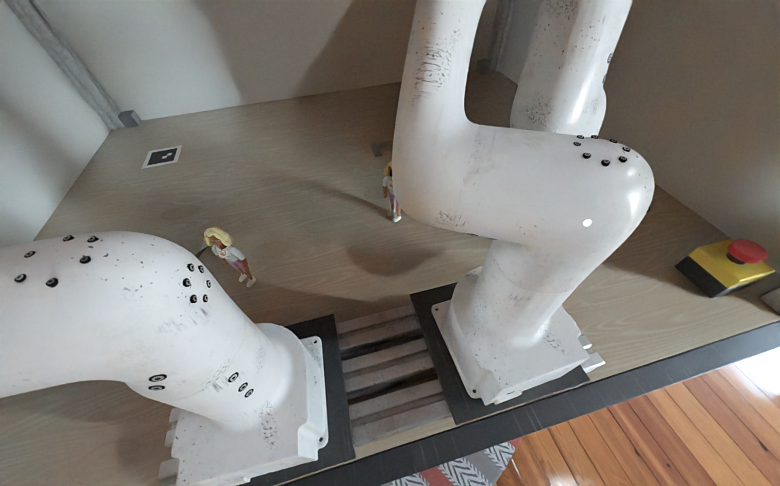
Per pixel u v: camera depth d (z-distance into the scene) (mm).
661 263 507
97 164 779
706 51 512
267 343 266
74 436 372
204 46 838
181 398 193
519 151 176
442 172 185
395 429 330
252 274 526
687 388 1105
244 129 872
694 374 394
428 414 338
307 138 824
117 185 715
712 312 446
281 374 286
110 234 148
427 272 514
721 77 500
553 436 1024
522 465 975
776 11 427
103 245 139
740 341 420
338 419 333
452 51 187
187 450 257
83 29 749
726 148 515
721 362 402
